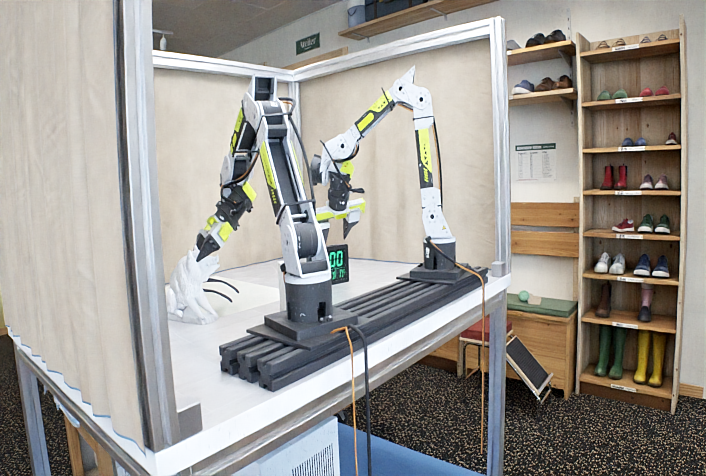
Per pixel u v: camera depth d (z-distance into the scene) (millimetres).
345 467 1782
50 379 974
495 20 1458
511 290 3337
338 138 1317
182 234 1732
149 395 578
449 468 1725
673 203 2519
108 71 548
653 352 2592
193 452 631
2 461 2265
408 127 1767
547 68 2994
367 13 3657
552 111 3004
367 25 3676
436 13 3442
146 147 567
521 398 2800
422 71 1705
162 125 1650
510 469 2117
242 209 1230
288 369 797
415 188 1779
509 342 2713
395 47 1721
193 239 1765
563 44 2597
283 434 779
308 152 2124
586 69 2691
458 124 1630
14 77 898
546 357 2785
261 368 776
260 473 1211
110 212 583
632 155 2657
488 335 2665
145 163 571
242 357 812
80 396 789
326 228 1398
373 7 3612
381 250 1900
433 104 1685
